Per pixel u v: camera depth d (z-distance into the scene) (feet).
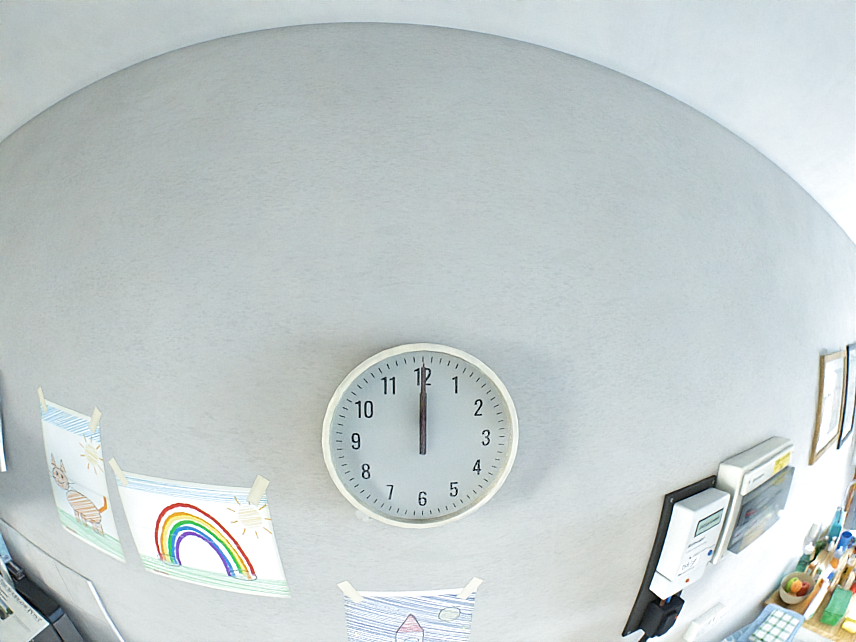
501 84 1.622
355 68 1.513
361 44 1.530
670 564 1.415
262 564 1.282
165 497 1.235
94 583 1.033
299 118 1.455
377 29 1.552
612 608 1.514
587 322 1.579
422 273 1.484
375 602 1.341
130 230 1.296
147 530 1.191
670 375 1.642
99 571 1.066
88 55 0.955
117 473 1.193
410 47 1.568
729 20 0.856
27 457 1.035
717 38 1.070
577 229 1.608
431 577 1.392
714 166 1.866
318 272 1.425
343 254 1.444
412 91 1.544
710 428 1.680
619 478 1.558
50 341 1.162
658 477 1.598
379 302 1.452
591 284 1.597
